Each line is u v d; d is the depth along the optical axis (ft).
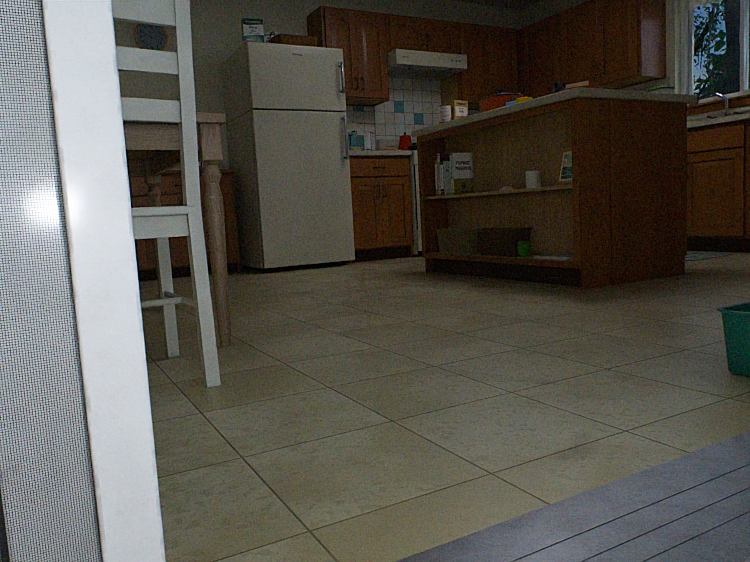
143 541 1.411
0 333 1.269
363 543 2.568
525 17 21.344
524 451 3.428
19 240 1.333
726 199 13.795
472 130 11.458
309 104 15.388
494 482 3.065
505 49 19.958
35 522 1.385
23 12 1.309
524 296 9.137
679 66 16.771
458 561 2.373
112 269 1.341
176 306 10.163
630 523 2.580
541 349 5.784
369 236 16.991
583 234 9.423
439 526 2.671
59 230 1.369
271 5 17.256
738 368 4.604
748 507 2.657
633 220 9.942
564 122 10.280
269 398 4.702
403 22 18.090
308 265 16.997
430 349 6.038
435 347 6.113
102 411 1.351
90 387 1.336
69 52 1.274
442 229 12.775
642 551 2.372
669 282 9.758
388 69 18.288
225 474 3.342
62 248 1.313
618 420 3.825
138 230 4.875
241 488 3.158
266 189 15.003
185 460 3.570
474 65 19.415
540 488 2.974
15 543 1.307
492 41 19.680
